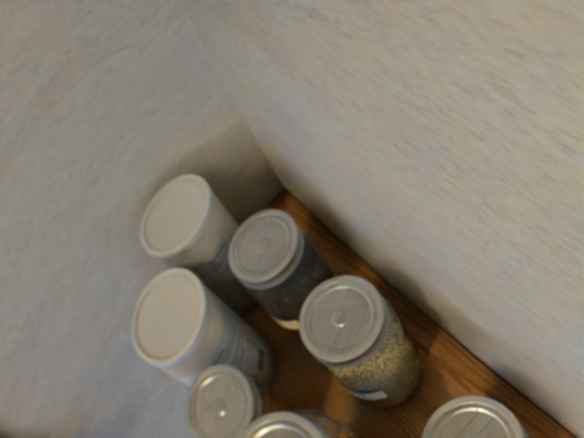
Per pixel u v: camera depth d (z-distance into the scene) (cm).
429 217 39.9
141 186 55.0
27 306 44.7
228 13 36.8
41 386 51.2
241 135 65.5
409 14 21.2
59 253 47.1
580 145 20.9
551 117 20.7
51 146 39.2
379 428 64.2
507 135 23.9
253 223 55.6
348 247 74.0
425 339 68.7
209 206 54.9
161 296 50.6
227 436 46.3
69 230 47.3
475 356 68.9
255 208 76.0
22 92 31.4
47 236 44.2
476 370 67.2
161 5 42.6
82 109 40.9
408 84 26.3
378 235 56.0
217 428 46.6
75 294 52.3
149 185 56.2
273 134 57.0
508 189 27.9
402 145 33.0
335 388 66.0
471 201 32.3
